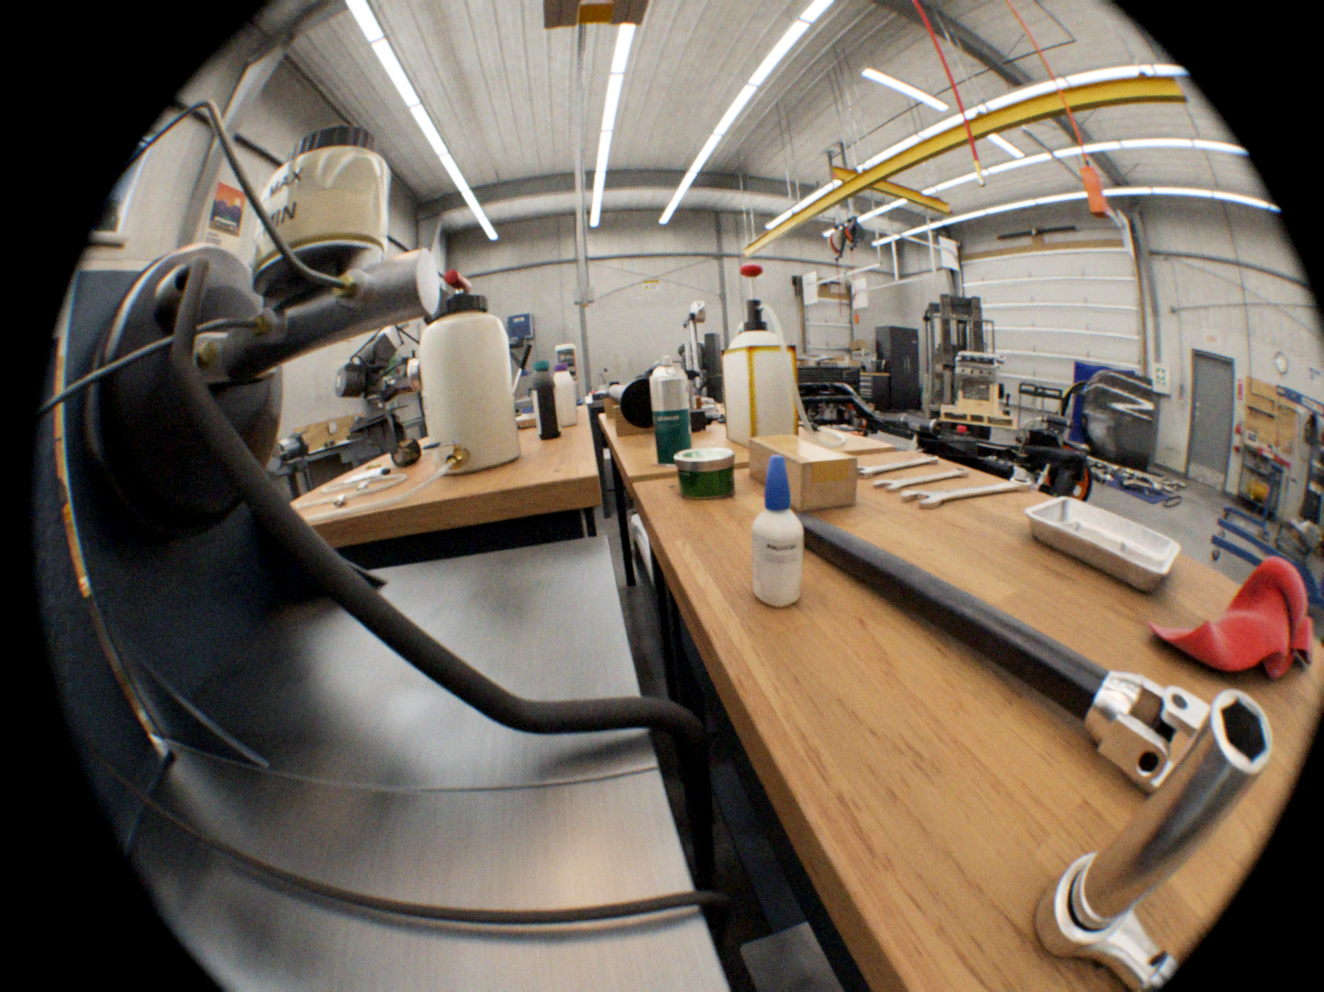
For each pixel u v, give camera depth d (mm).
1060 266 4495
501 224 6549
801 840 140
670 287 7864
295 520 115
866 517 433
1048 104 833
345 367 623
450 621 285
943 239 6624
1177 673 119
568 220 6881
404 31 1023
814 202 3544
